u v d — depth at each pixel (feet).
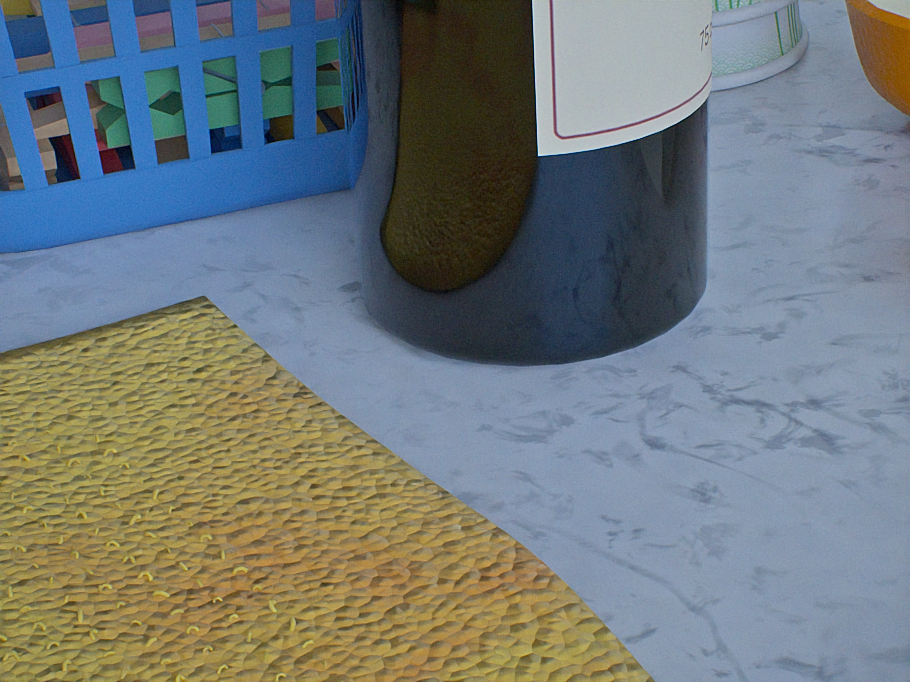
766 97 1.701
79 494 1.173
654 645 1.036
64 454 1.213
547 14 1.171
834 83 1.721
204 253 1.487
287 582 1.078
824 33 1.833
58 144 1.641
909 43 1.516
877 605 1.056
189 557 1.107
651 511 1.148
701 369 1.291
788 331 1.330
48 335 1.384
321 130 1.618
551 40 1.179
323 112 1.700
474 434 1.235
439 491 1.146
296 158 1.527
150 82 1.493
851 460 1.184
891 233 1.453
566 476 1.186
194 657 1.028
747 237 1.461
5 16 1.999
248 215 1.544
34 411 1.257
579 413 1.250
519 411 1.256
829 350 1.304
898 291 1.372
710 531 1.126
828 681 1.002
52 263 1.487
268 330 1.372
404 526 1.116
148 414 1.245
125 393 1.270
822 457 1.189
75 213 1.484
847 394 1.253
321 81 1.552
